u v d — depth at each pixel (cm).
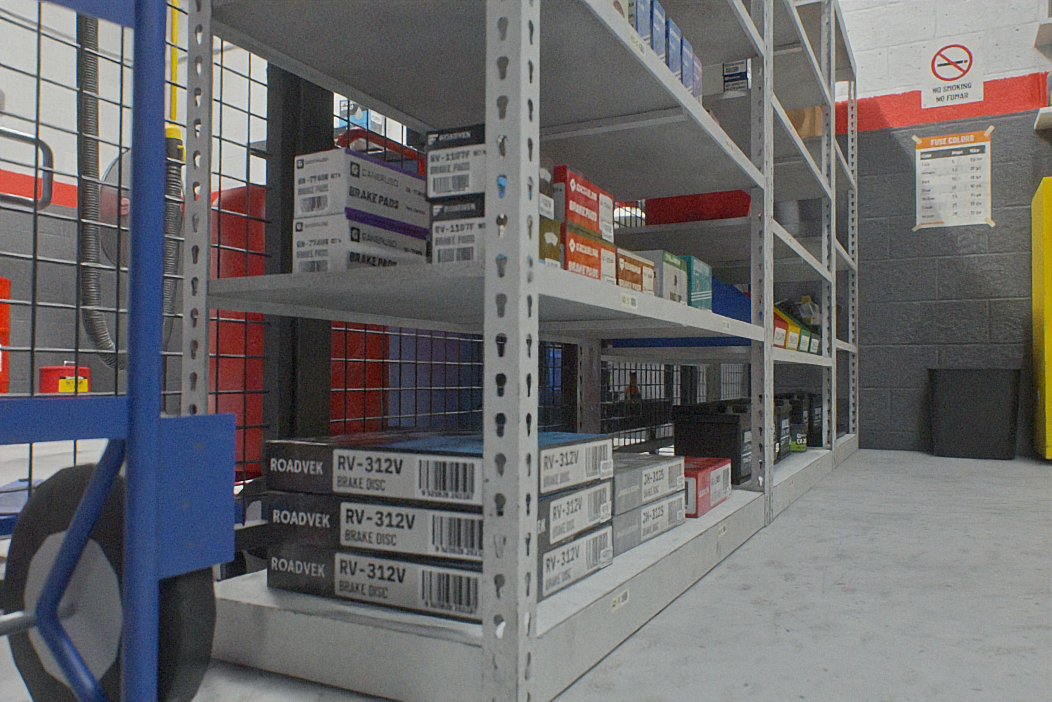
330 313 119.7
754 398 185.0
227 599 93.3
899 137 379.7
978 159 364.3
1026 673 91.1
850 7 391.1
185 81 607.8
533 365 78.2
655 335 185.0
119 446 63.7
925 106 374.8
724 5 160.6
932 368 371.1
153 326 62.7
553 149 155.4
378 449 90.2
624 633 100.7
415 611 87.7
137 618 61.7
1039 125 348.5
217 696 83.4
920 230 374.7
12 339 535.5
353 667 84.1
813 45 355.5
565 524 97.3
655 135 146.0
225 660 93.9
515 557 75.4
